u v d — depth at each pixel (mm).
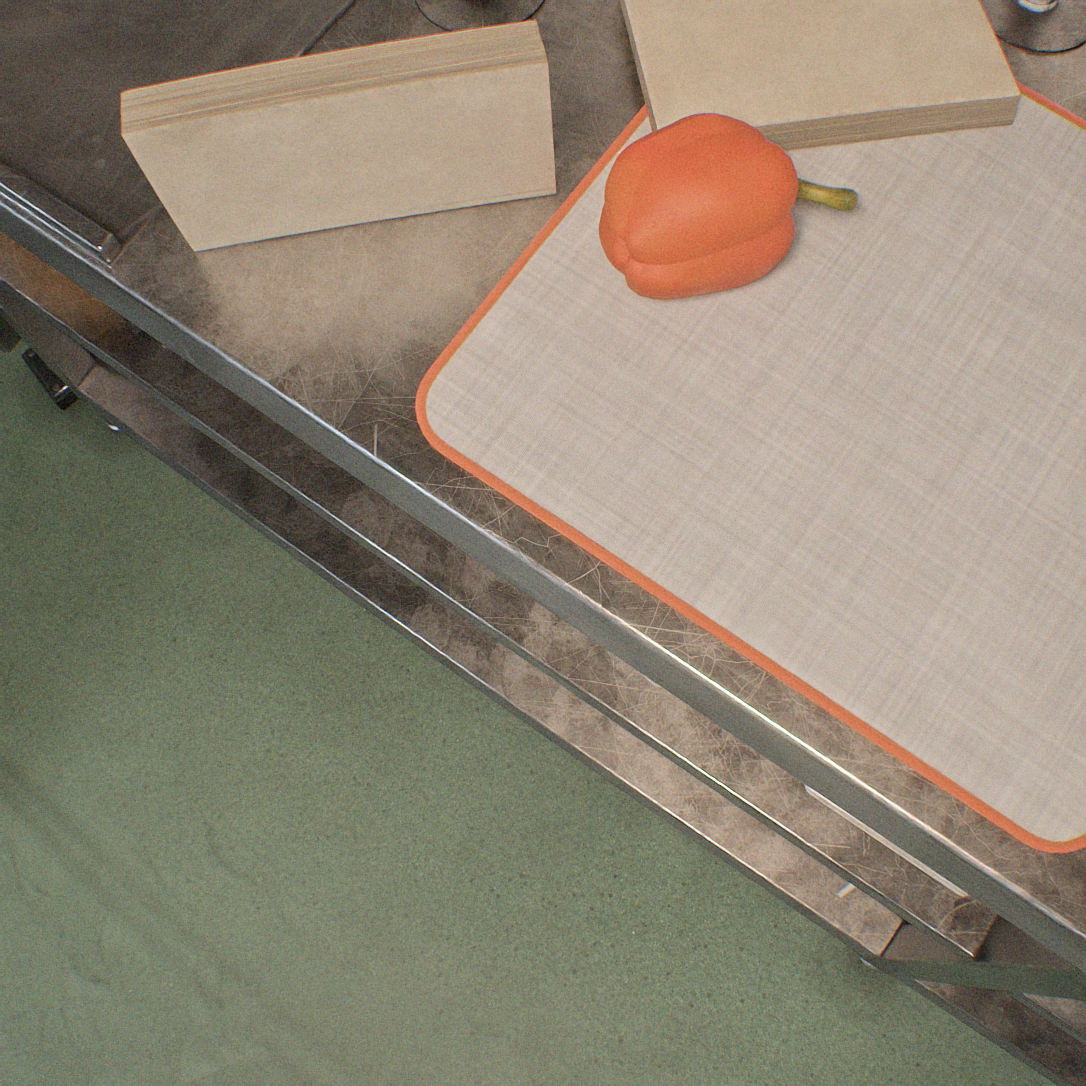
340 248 602
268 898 1414
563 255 589
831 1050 1328
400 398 577
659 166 520
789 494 549
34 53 650
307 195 571
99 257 601
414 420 574
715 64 592
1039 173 588
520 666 1315
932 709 518
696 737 932
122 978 1396
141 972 1397
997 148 594
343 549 1364
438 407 571
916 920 888
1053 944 533
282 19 643
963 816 508
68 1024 1383
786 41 595
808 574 538
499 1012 1363
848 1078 1317
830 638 529
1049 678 518
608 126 613
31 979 1400
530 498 556
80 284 670
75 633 1520
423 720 1464
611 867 1402
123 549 1548
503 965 1378
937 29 592
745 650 530
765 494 550
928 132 594
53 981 1398
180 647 1507
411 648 1490
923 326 568
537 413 567
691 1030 1344
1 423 1611
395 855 1421
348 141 535
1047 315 566
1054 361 559
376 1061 1354
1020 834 500
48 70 645
